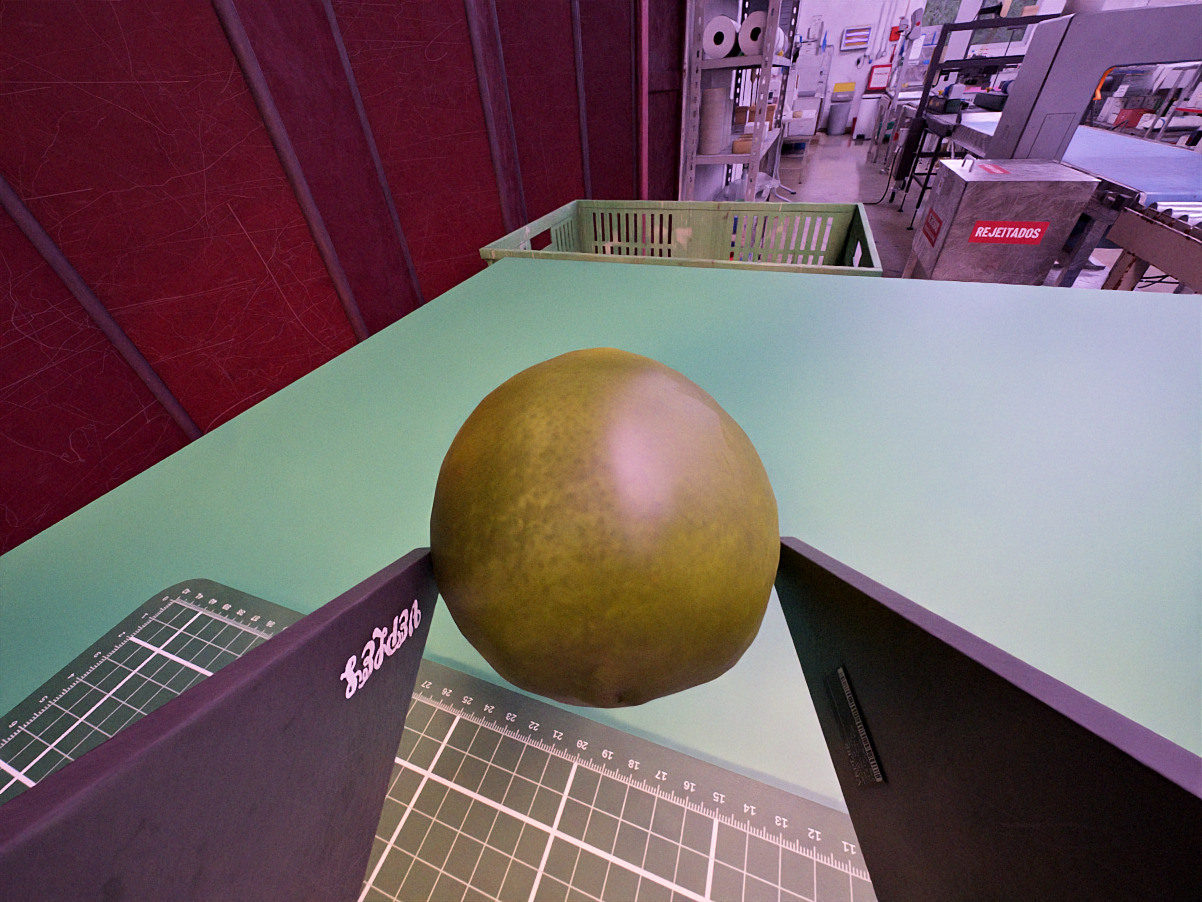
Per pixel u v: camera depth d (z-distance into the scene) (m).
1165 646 0.184
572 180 1.217
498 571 0.066
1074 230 1.977
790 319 0.449
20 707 0.189
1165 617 0.193
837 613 0.069
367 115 0.695
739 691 0.180
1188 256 1.097
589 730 0.169
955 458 0.278
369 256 0.690
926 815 0.050
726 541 0.067
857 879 0.134
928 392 0.336
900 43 7.633
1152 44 1.512
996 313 0.433
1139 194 1.372
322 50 0.599
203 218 0.490
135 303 0.478
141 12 0.409
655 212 0.979
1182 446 0.275
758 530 0.073
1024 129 1.735
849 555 0.227
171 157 0.456
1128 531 0.229
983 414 0.311
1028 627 0.193
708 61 1.826
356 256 0.654
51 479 0.415
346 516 0.270
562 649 0.065
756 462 0.082
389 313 0.744
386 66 0.688
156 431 0.513
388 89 0.702
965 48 5.882
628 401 0.073
